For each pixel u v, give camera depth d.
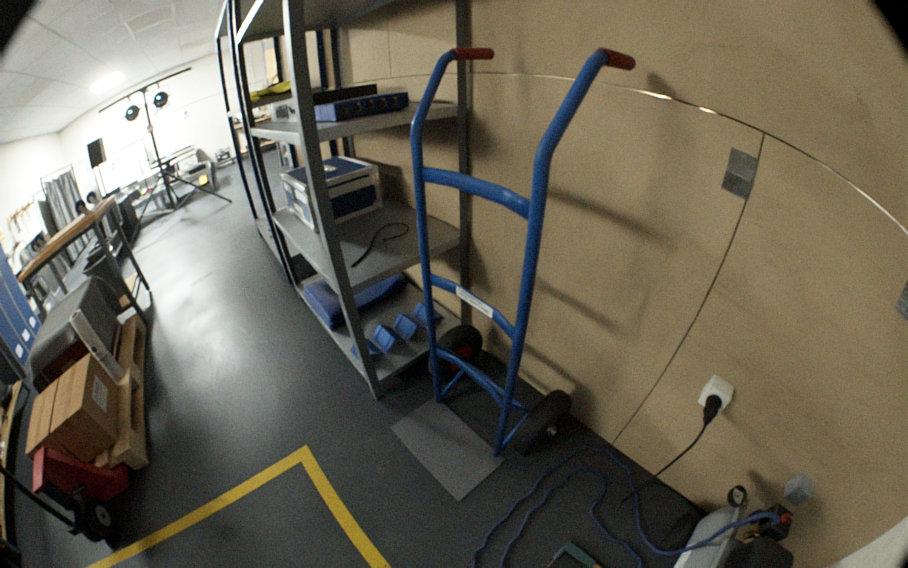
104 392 0.849
